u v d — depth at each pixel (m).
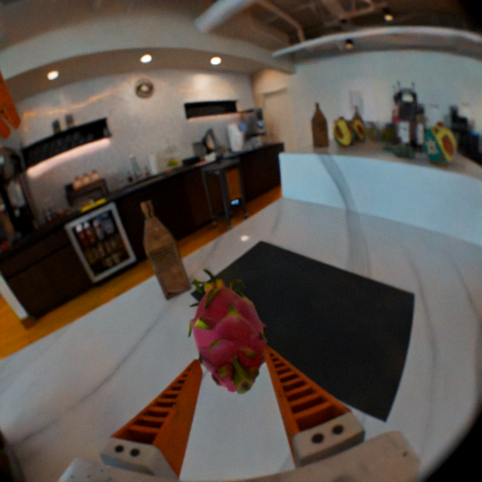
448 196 0.321
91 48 1.228
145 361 0.313
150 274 2.026
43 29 0.780
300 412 0.051
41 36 0.806
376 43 1.835
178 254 0.448
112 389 0.249
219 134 3.369
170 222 2.388
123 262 2.053
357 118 0.977
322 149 0.848
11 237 1.464
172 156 2.884
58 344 0.337
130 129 2.360
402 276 0.325
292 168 0.857
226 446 0.157
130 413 0.208
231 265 0.555
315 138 0.939
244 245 0.640
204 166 2.522
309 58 3.116
